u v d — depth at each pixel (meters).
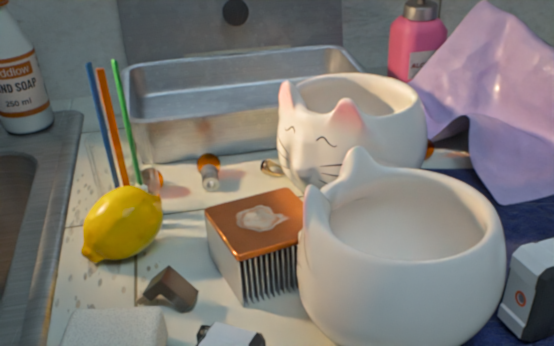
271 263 0.416
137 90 0.684
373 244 0.424
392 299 0.313
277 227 0.423
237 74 0.708
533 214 0.507
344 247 0.318
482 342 0.390
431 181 0.379
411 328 0.321
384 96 0.525
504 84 0.627
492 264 0.324
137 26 0.686
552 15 0.808
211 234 0.447
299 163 0.463
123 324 0.373
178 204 0.537
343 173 0.372
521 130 0.632
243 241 0.410
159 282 0.407
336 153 0.452
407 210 0.411
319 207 0.332
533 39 0.590
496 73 0.634
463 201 0.371
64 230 0.508
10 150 0.626
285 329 0.409
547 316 0.373
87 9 0.683
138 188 0.453
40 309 0.423
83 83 0.735
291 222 0.427
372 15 0.759
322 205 0.334
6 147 0.631
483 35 0.623
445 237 0.410
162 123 0.557
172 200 0.542
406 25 0.656
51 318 0.422
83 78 0.731
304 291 0.354
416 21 0.654
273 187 0.557
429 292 0.310
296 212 0.437
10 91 0.619
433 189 0.383
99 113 0.459
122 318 0.378
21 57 0.606
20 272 0.460
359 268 0.313
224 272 0.446
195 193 0.551
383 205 0.408
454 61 0.642
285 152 0.482
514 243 0.475
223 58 0.693
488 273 0.323
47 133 0.655
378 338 0.329
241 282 0.413
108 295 0.440
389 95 0.519
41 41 0.693
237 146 0.600
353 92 0.532
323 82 0.515
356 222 0.413
